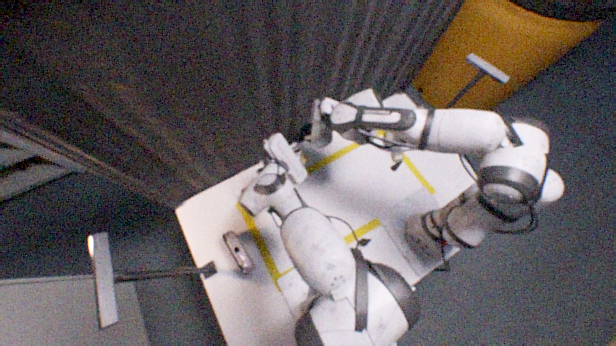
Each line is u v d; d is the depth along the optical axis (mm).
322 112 822
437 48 2056
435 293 1726
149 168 831
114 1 404
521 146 507
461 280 1765
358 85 1119
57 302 1088
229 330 950
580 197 2045
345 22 727
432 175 1236
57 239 1798
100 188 1960
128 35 459
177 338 1579
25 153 1594
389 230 1105
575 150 2226
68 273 1711
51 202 1905
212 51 572
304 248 410
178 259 1767
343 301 379
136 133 662
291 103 946
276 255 1064
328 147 1283
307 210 497
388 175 1229
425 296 1717
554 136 2280
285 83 820
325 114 828
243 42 601
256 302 990
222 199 1156
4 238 1791
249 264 938
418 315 376
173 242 1813
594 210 2004
